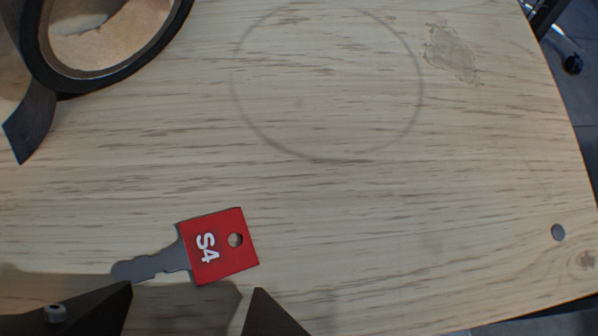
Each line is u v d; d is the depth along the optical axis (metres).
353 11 0.188
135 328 0.130
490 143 0.167
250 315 0.103
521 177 0.162
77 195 0.146
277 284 0.140
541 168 0.164
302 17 0.184
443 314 0.139
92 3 0.182
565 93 1.342
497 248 0.150
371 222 0.150
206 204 0.149
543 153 0.167
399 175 0.158
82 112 0.159
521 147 0.167
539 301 0.142
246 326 0.095
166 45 0.169
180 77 0.168
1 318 0.080
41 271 0.133
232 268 0.138
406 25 0.187
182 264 0.138
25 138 0.151
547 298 0.143
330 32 0.182
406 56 0.180
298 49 0.177
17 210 0.141
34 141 0.150
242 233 0.143
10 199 0.142
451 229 0.151
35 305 0.128
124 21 0.163
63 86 0.139
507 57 0.186
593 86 1.376
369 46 0.181
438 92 0.174
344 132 0.163
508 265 0.147
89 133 0.156
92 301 0.104
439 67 0.179
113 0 0.183
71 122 0.157
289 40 0.179
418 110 0.170
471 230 0.152
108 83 0.158
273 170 0.155
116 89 0.164
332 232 0.148
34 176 0.147
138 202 0.147
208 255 0.139
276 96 0.167
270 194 0.152
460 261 0.147
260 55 0.174
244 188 0.152
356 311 0.138
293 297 0.139
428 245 0.149
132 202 0.147
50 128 0.155
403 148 0.163
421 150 0.163
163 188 0.150
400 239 0.149
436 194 0.156
